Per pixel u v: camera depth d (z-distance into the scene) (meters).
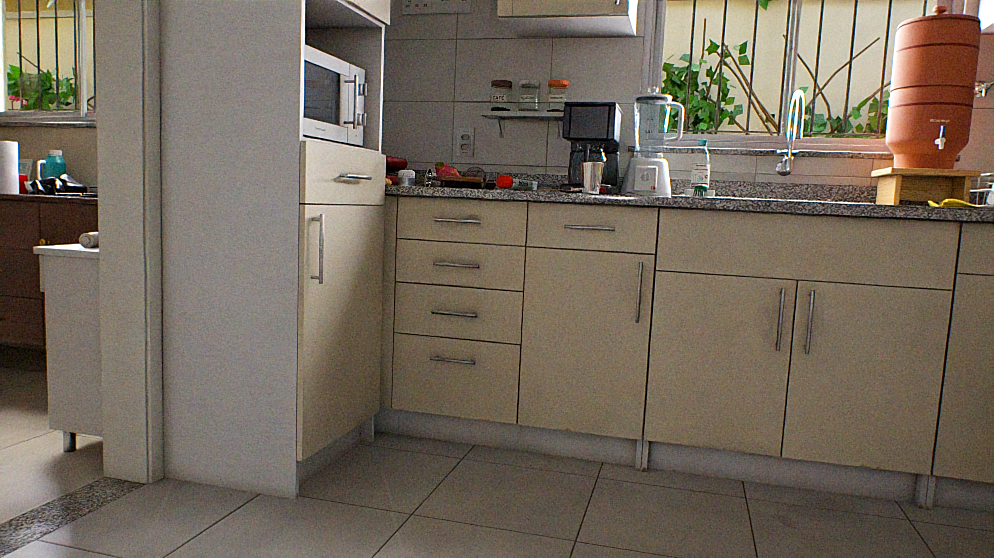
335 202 2.064
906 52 2.274
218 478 2.060
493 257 2.369
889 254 2.063
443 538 1.813
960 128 2.224
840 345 2.122
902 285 2.063
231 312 1.993
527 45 2.841
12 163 3.125
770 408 2.191
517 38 2.850
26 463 2.160
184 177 1.989
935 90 2.215
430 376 2.470
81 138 3.436
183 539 1.741
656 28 2.745
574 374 2.339
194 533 1.774
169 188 2.005
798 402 2.168
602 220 2.266
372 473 2.215
